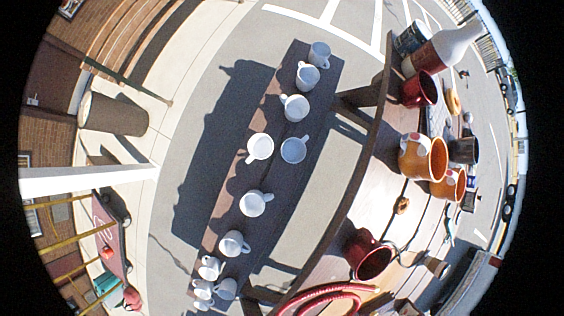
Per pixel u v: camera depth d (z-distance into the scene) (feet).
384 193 0.907
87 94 1.445
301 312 0.820
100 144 3.293
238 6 3.450
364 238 0.795
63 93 2.024
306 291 0.878
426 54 0.603
